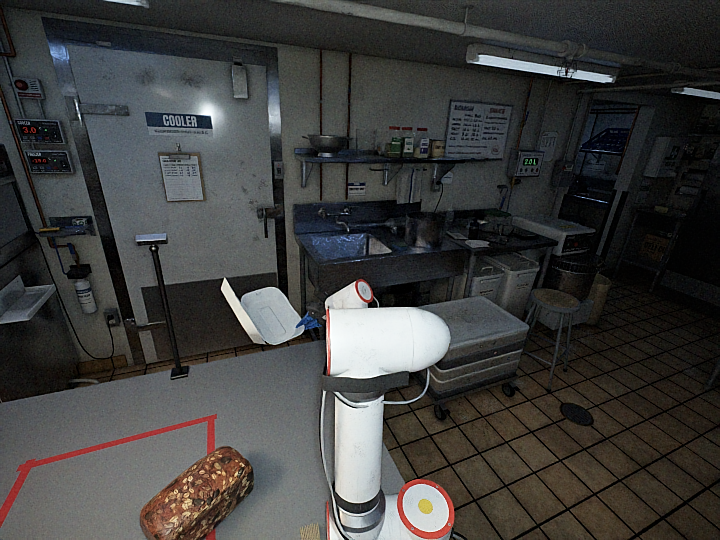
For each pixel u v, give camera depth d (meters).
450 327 2.095
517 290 2.757
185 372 1.327
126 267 2.137
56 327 1.991
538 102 2.956
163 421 1.125
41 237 1.948
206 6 1.422
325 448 1.061
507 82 2.761
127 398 1.208
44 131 1.745
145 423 1.114
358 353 0.545
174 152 2.006
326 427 1.134
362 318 0.568
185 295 2.344
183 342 2.466
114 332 2.299
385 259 2.132
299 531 0.843
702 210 3.414
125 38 1.768
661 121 3.691
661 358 2.806
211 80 1.945
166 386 1.270
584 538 1.525
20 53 1.645
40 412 1.135
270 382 1.315
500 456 1.889
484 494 1.688
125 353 2.380
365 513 0.633
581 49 1.515
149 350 2.392
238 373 1.353
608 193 4.311
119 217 2.021
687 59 1.916
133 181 1.981
